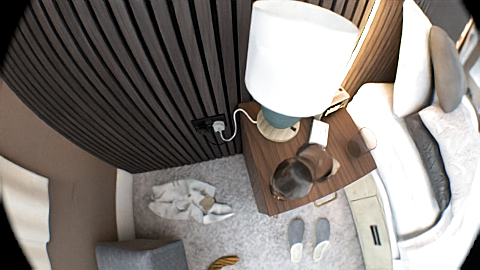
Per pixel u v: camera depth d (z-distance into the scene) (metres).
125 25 0.204
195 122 0.578
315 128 0.457
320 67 0.185
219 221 0.793
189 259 0.652
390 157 0.450
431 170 0.253
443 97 0.195
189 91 0.446
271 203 0.365
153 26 0.243
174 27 0.268
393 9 0.230
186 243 0.707
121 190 0.734
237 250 0.699
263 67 0.229
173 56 0.325
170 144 0.704
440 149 0.220
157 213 0.766
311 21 0.261
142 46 0.271
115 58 0.262
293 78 0.211
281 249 0.694
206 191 0.851
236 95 0.519
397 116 0.432
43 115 0.215
